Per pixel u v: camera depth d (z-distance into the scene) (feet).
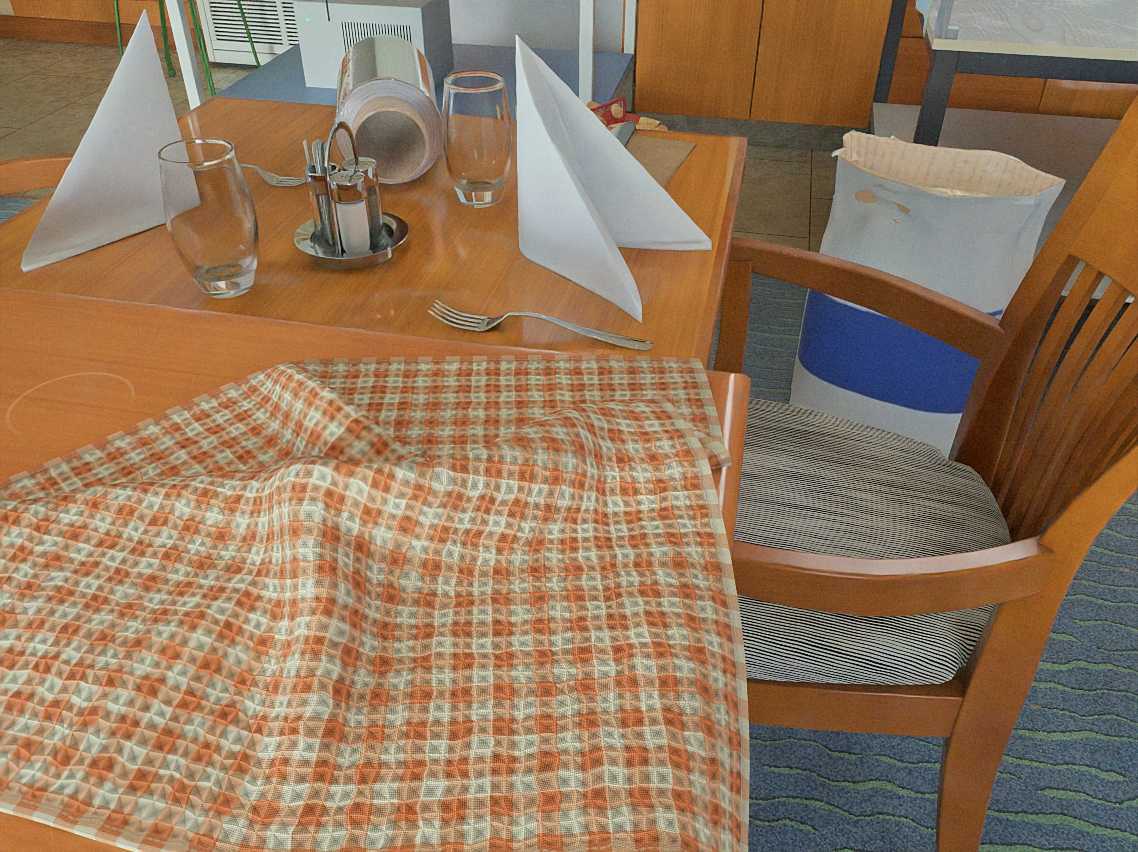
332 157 3.894
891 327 5.671
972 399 3.655
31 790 1.141
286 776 1.146
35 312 2.091
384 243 3.225
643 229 3.141
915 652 2.954
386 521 1.364
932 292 3.684
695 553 1.486
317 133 4.123
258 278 3.036
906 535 3.323
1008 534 3.399
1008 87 9.948
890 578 2.428
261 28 12.975
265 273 3.064
